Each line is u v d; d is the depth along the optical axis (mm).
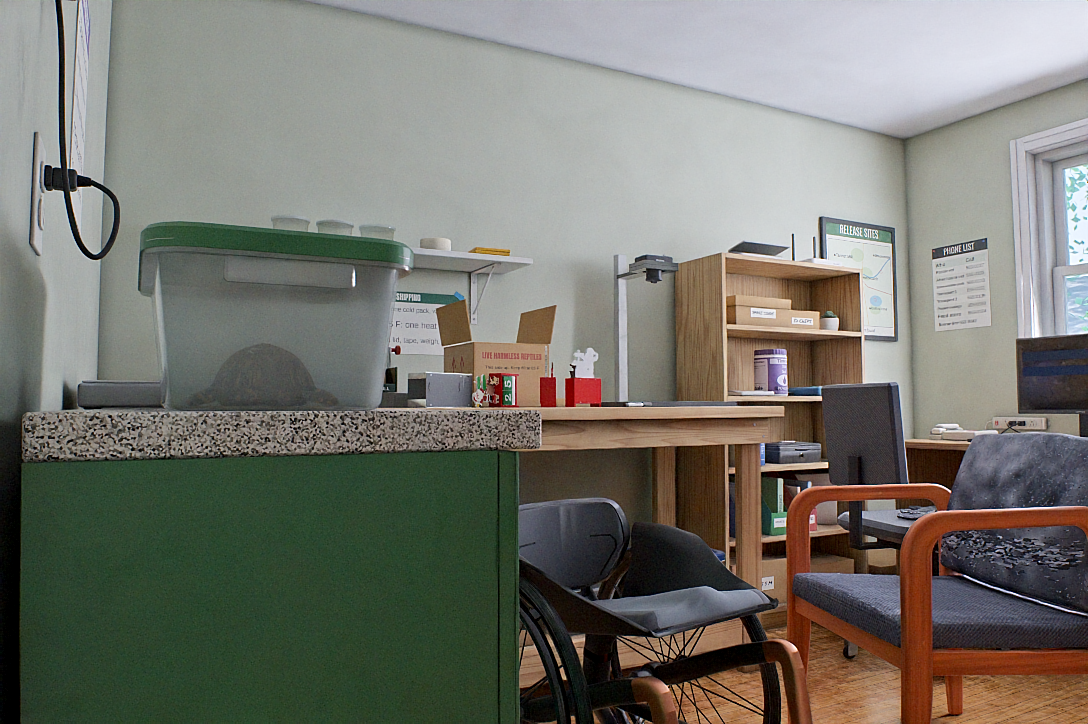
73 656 593
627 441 2422
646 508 3249
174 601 628
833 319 3461
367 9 2758
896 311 3990
